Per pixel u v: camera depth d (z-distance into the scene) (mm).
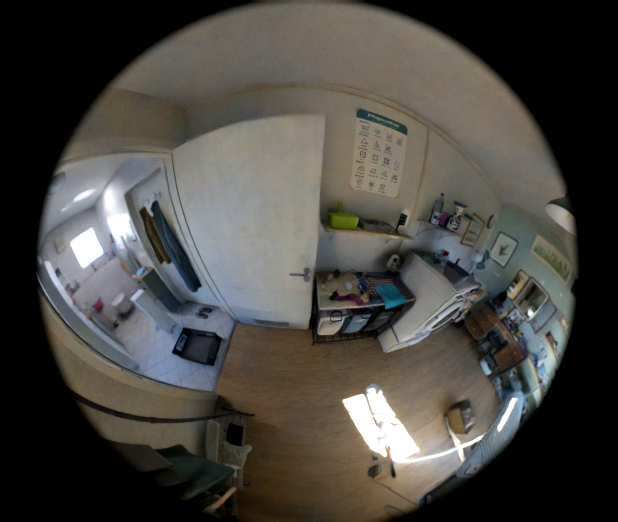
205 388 678
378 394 745
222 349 1110
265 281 951
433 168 535
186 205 556
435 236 907
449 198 654
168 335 1010
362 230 724
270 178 525
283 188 557
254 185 539
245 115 384
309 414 657
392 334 1069
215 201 570
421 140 426
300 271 884
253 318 1342
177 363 771
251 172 497
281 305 1145
